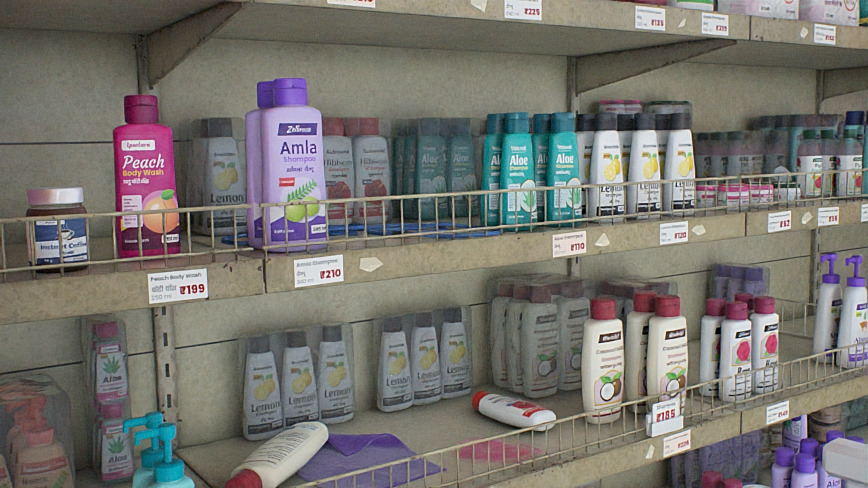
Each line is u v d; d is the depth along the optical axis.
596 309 1.451
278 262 1.006
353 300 1.559
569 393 1.652
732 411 1.523
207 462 1.327
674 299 1.459
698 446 1.456
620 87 1.878
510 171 1.246
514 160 1.246
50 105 1.253
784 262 2.258
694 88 2.009
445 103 1.631
